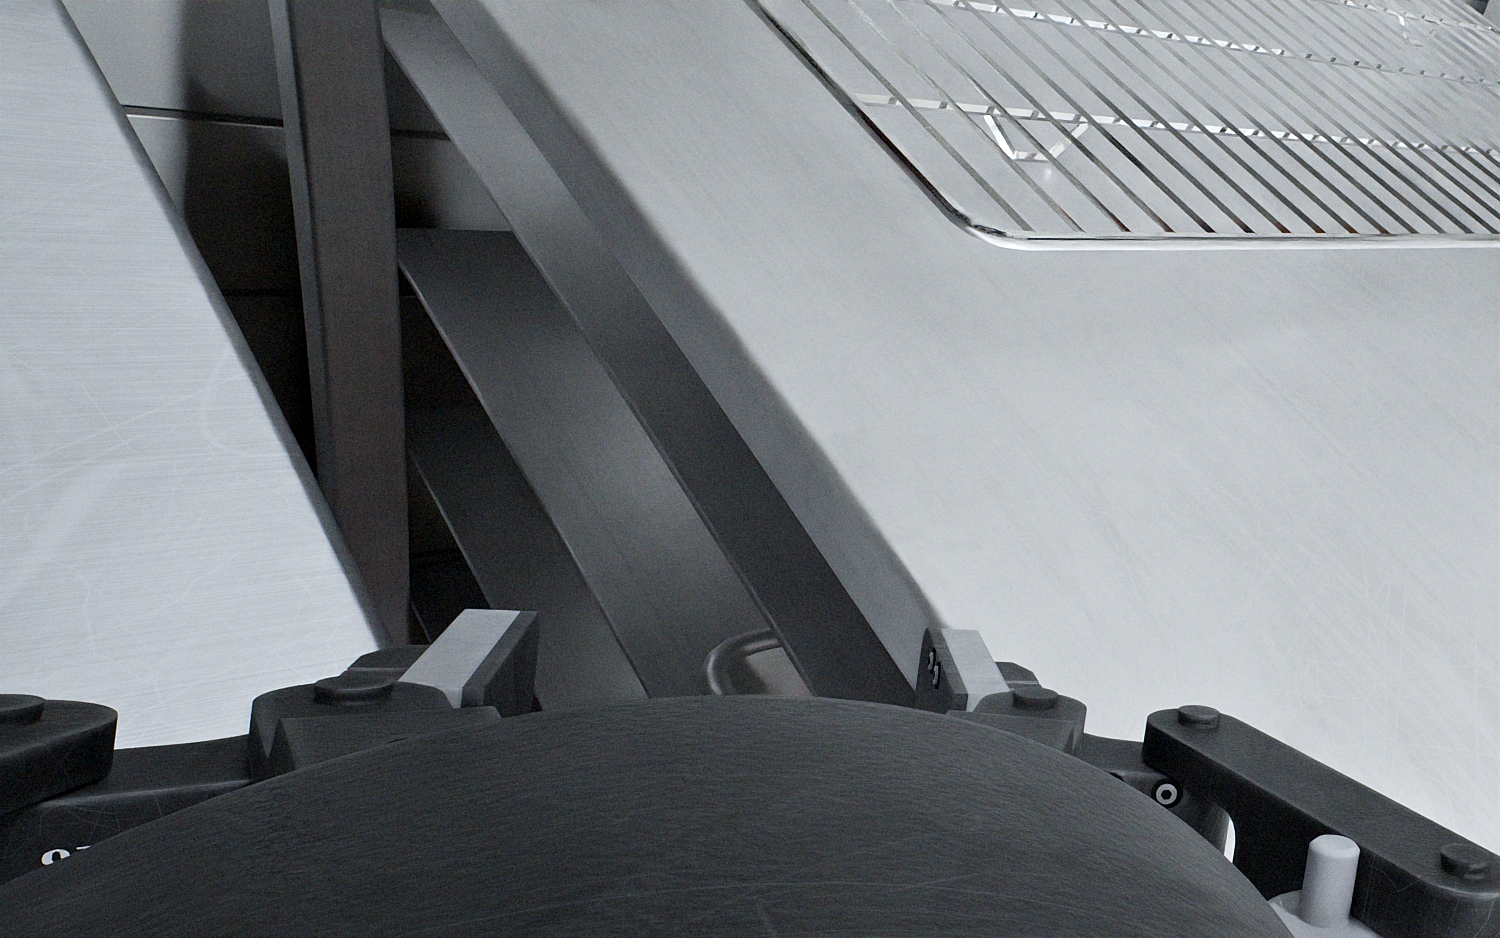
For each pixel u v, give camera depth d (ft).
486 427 1.919
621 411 1.635
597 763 0.176
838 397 0.861
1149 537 0.875
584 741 0.184
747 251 0.950
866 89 1.231
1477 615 0.956
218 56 1.649
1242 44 1.635
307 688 0.413
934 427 0.876
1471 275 1.481
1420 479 1.077
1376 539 0.982
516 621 0.521
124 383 1.027
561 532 1.455
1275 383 1.106
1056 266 1.113
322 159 1.585
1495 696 0.889
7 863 0.357
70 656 0.857
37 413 0.983
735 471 1.219
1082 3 1.669
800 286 0.942
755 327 0.885
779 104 1.141
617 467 1.560
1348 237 1.269
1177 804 0.500
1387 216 1.520
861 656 1.105
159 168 1.682
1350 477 1.036
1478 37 2.421
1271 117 1.624
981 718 0.427
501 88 1.081
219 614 0.910
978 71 1.369
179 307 1.103
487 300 1.700
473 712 0.367
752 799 0.168
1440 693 0.868
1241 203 1.377
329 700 0.402
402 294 1.919
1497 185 1.777
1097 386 0.993
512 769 0.174
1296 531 0.948
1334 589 0.911
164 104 1.649
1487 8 2.824
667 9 1.195
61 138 1.205
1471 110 2.017
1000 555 0.803
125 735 0.831
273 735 0.375
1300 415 1.081
